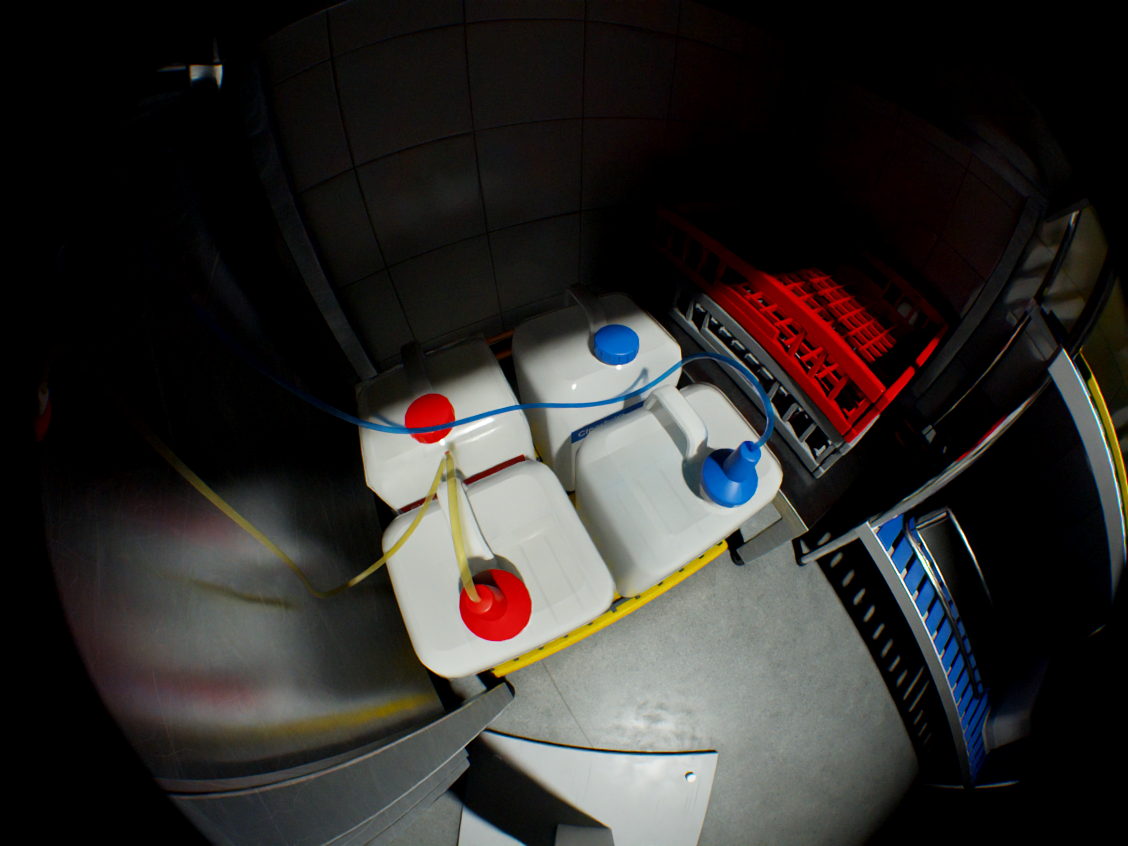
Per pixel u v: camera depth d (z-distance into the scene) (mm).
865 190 521
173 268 123
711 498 317
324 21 116
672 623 582
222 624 117
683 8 287
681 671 529
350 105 264
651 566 333
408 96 303
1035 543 265
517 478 355
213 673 83
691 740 448
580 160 531
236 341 244
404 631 420
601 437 389
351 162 339
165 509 101
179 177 92
